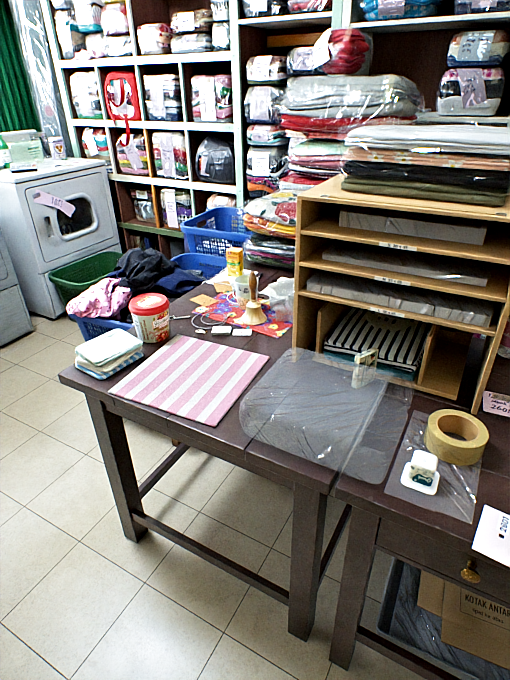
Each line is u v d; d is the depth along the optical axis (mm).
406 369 1034
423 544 801
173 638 1234
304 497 919
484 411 969
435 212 807
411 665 1009
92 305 1690
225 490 1677
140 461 1813
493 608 1241
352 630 1050
